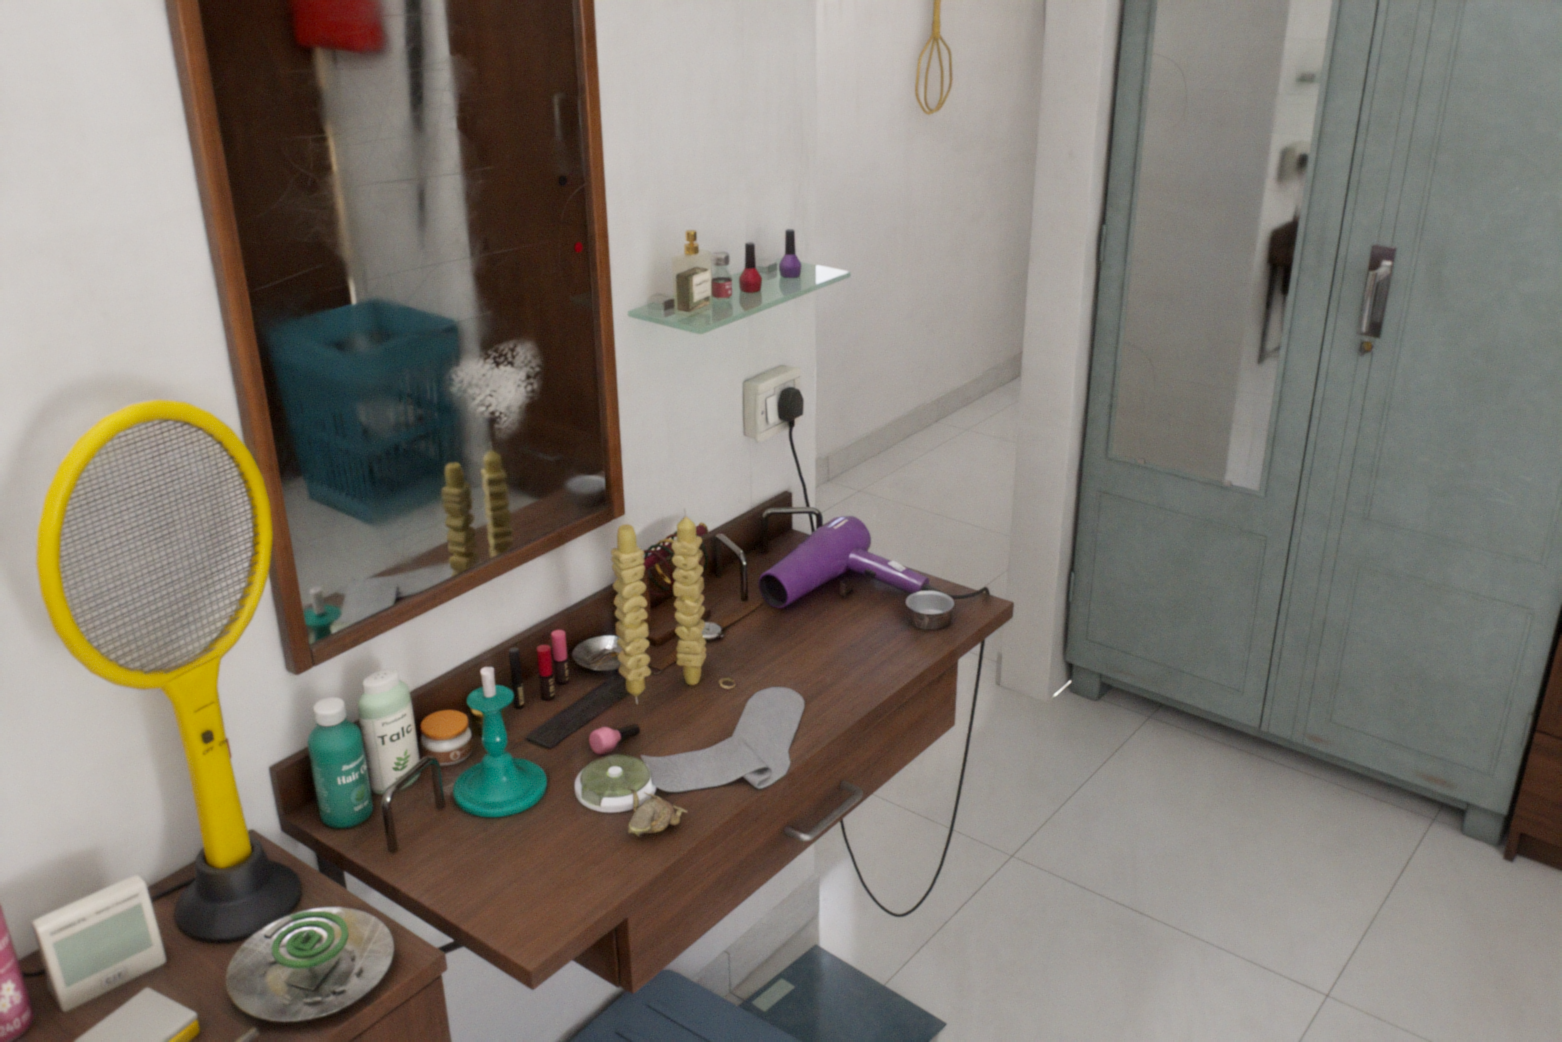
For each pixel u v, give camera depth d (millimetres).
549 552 1810
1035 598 3144
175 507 1380
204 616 1437
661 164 1785
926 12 4109
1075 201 2756
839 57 3845
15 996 1269
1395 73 2367
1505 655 2592
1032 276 2870
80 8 1189
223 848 1388
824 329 4124
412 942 1388
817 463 4256
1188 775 2979
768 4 1864
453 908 1432
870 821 2848
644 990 2173
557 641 1776
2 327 1207
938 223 4459
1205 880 2682
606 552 1897
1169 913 2602
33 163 1192
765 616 1958
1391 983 2441
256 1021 1298
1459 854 2745
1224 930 2561
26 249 1206
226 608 1347
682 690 1791
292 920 1360
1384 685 2755
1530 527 2487
